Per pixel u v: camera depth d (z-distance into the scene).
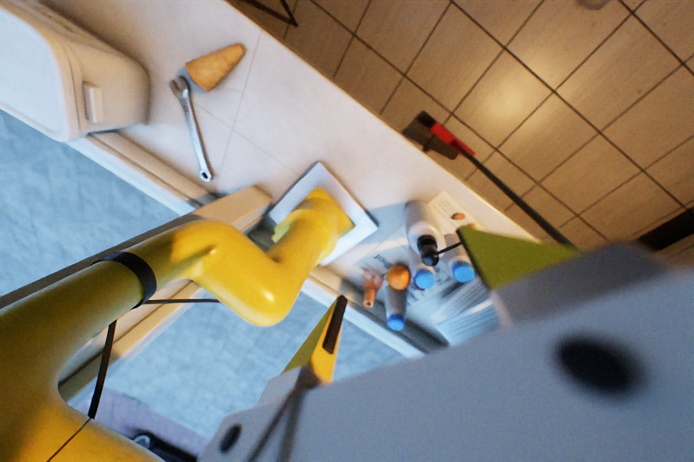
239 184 0.522
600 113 0.942
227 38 0.386
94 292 0.154
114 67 0.384
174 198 0.501
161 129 0.495
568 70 0.900
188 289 0.372
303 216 0.423
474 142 1.086
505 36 0.891
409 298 0.581
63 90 0.330
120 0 0.391
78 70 0.334
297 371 0.079
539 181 1.111
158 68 0.433
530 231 1.234
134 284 0.178
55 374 0.139
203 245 0.234
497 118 1.023
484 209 0.435
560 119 0.978
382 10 0.928
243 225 0.449
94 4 0.403
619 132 0.959
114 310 0.170
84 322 0.150
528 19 0.857
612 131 0.962
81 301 0.147
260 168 0.491
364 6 0.934
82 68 0.343
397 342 0.579
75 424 0.130
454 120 1.060
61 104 0.340
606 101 0.921
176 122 0.480
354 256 0.553
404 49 0.974
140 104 0.453
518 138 1.043
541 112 0.980
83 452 0.122
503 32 0.887
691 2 0.760
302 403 0.051
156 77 0.443
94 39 0.396
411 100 1.057
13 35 0.306
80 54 0.339
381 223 0.494
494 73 0.951
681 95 0.869
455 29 0.910
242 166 0.498
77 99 0.352
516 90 0.962
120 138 0.518
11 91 0.351
